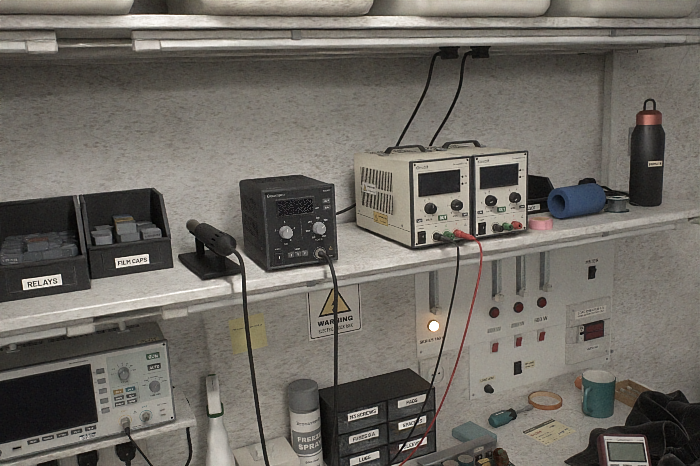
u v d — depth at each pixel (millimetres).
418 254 1173
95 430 1112
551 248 1332
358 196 1374
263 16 986
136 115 1274
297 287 1113
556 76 1679
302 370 1447
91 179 1260
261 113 1376
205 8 940
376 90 1476
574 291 1741
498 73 1604
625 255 1892
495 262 1611
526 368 1716
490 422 1576
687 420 1453
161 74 1280
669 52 1828
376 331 1509
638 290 1939
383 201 1269
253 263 1156
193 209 1351
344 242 1286
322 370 1468
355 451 1395
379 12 1194
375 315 1501
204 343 1342
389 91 1490
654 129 1474
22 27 859
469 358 1632
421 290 1538
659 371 2040
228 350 1367
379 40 1096
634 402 1630
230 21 967
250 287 1051
